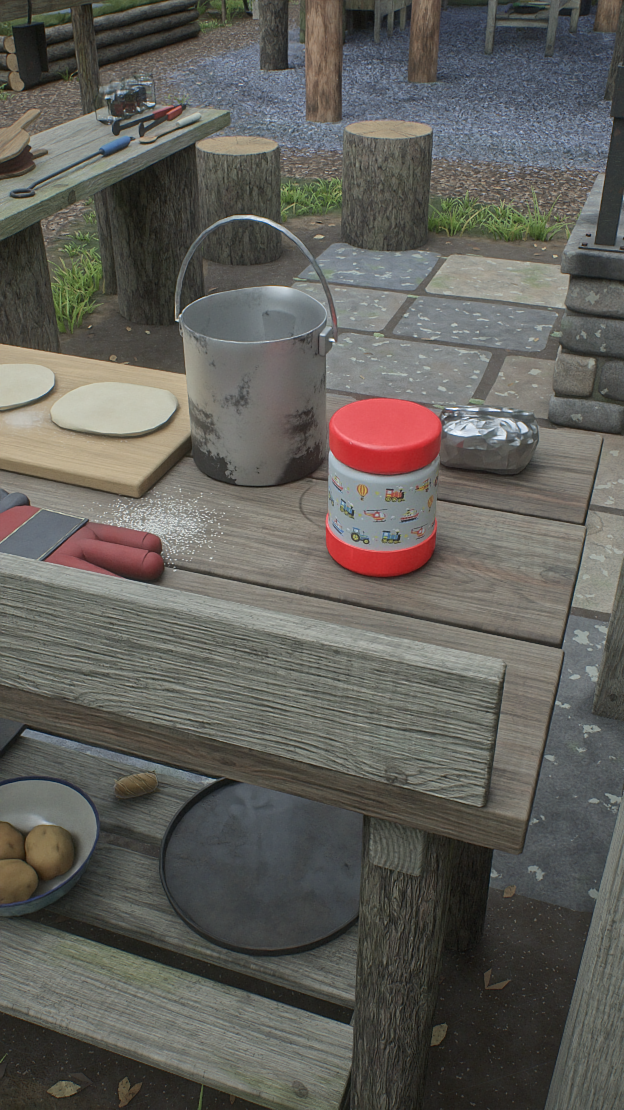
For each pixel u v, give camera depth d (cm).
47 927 113.9
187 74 766.7
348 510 81.8
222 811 127.2
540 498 95.3
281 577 84.7
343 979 108.5
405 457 78.0
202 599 63.9
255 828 124.9
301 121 625.4
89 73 326.4
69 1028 104.3
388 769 64.5
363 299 363.4
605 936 58.8
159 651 65.7
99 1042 103.6
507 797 64.6
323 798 68.4
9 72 706.9
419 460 78.8
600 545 230.8
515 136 588.0
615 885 56.5
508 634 78.7
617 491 250.9
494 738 60.5
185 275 338.4
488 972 141.5
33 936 113.0
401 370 311.8
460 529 90.8
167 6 876.8
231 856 121.3
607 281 254.5
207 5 1122.3
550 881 154.2
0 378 110.8
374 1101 92.2
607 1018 62.7
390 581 84.2
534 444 96.8
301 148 562.5
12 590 67.2
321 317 96.2
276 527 91.2
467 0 1147.3
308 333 90.3
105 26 792.0
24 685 72.4
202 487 97.1
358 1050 90.2
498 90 711.5
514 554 87.5
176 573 85.2
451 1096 127.3
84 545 84.3
